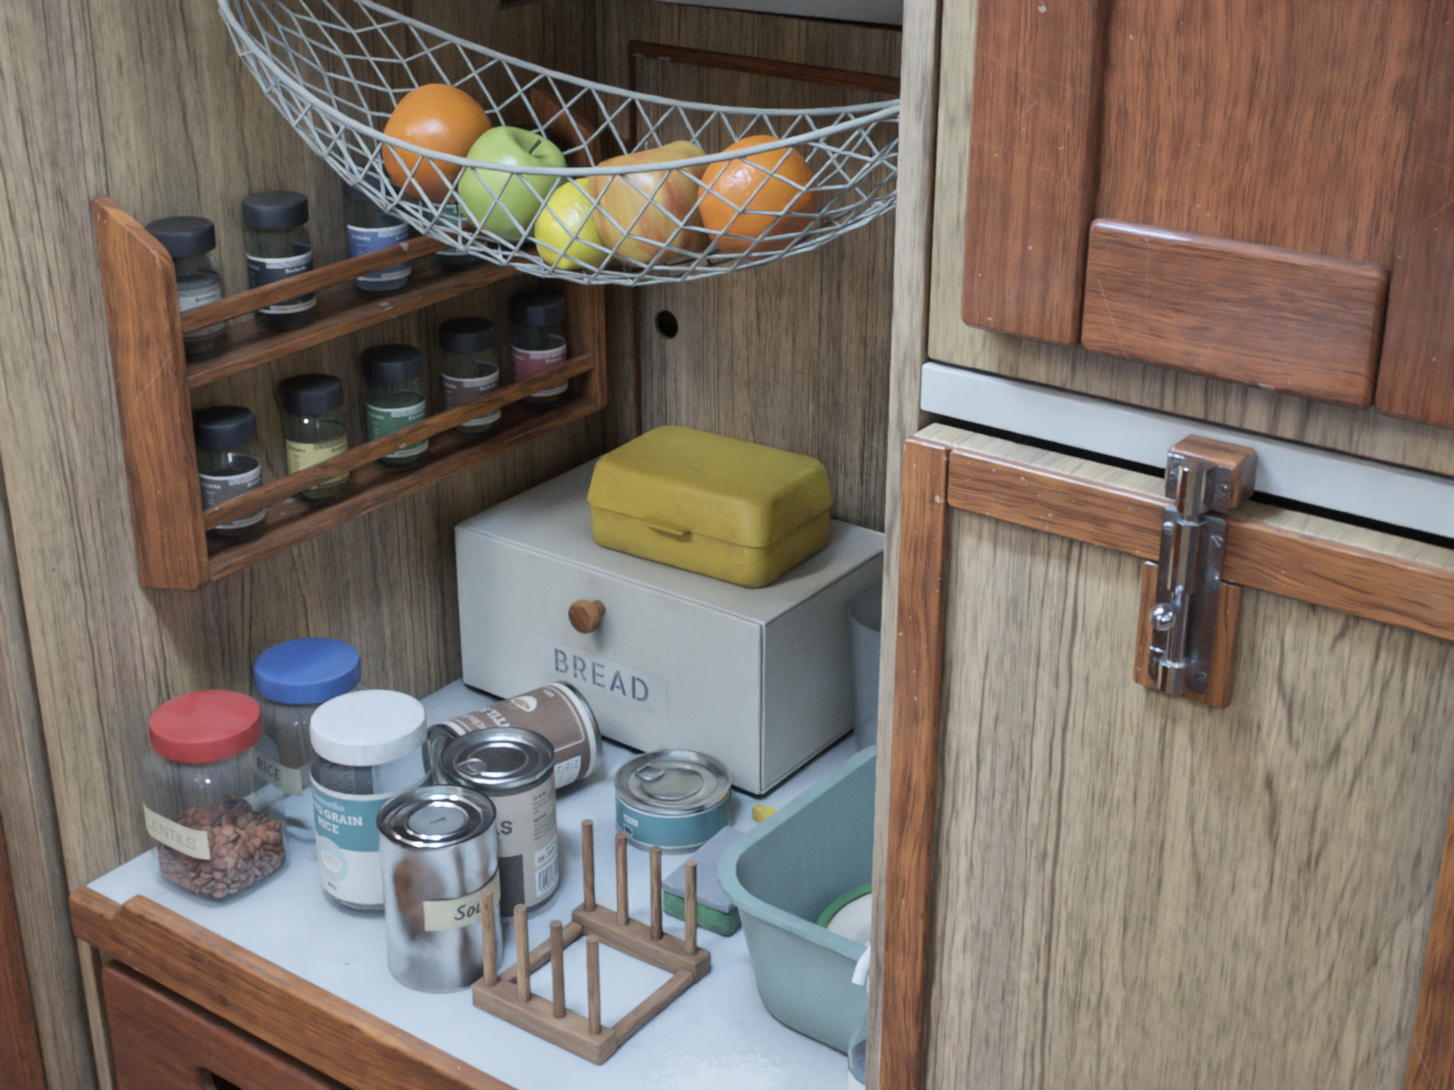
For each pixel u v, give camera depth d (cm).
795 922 120.7
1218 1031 85.2
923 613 86.3
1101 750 83.9
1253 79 71.2
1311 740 77.9
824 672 154.4
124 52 127.4
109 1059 147.5
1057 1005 89.9
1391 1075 80.8
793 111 116.2
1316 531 75.2
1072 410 81.0
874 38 148.1
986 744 87.4
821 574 152.8
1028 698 85.3
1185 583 76.9
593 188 112.4
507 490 168.7
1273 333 73.2
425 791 132.4
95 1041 147.4
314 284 136.9
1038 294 78.5
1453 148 67.3
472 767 135.4
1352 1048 81.5
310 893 140.6
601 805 151.2
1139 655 80.6
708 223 108.2
